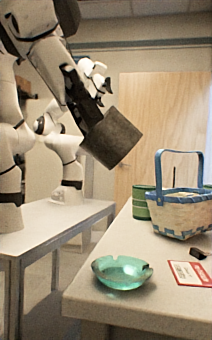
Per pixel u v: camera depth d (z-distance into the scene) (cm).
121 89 298.5
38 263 260.7
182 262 52.8
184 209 63.7
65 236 101.0
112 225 79.0
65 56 42.8
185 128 286.5
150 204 71.5
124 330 42.5
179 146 288.8
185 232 65.3
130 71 309.5
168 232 67.9
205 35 289.9
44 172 293.1
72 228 106.0
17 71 340.2
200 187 78.6
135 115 296.9
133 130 44.5
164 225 68.7
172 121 288.9
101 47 315.2
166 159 292.5
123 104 299.0
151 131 294.2
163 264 52.1
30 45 45.3
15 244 81.9
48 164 291.5
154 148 294.5
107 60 314.5
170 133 290.0
